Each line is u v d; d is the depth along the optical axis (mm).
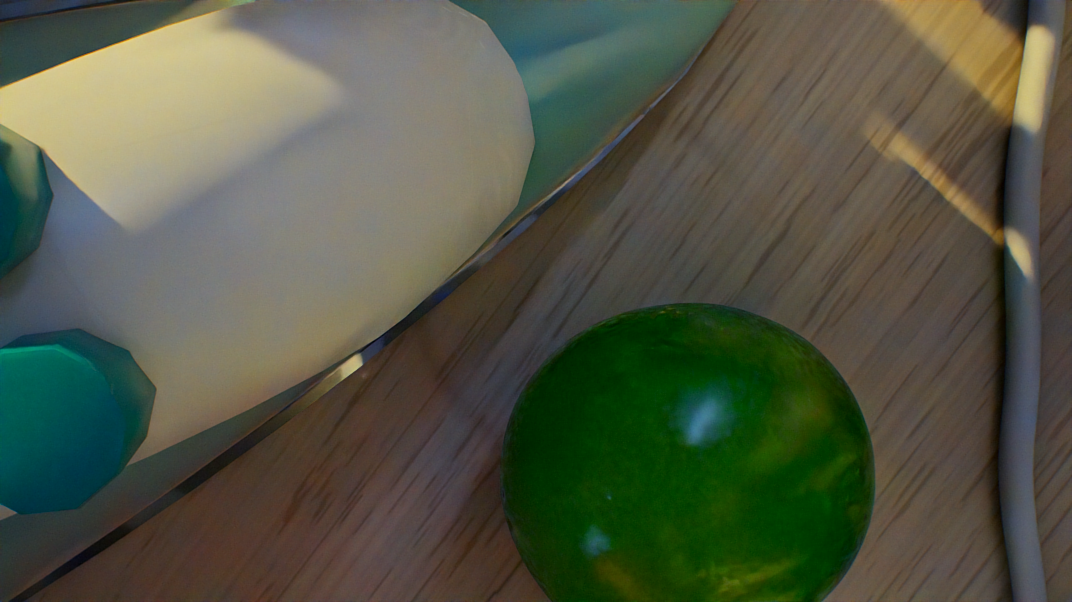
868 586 252
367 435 237
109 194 94
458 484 240
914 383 248
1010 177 240
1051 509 255
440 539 241
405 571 241
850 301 244
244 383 103
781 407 195
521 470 202
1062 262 248
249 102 101
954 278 245
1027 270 240
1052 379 251
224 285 97
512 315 237
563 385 200
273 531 237
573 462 194
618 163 235
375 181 108
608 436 192
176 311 96
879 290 244
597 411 194
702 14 194
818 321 244
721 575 191
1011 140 240
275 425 228
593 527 192
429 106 118
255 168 99
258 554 238
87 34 173
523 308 237
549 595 207
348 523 239
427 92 119
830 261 242
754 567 192
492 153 137
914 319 246
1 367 85
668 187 237
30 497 86
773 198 239
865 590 252
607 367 198
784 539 192
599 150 213
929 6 237
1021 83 238
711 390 193
